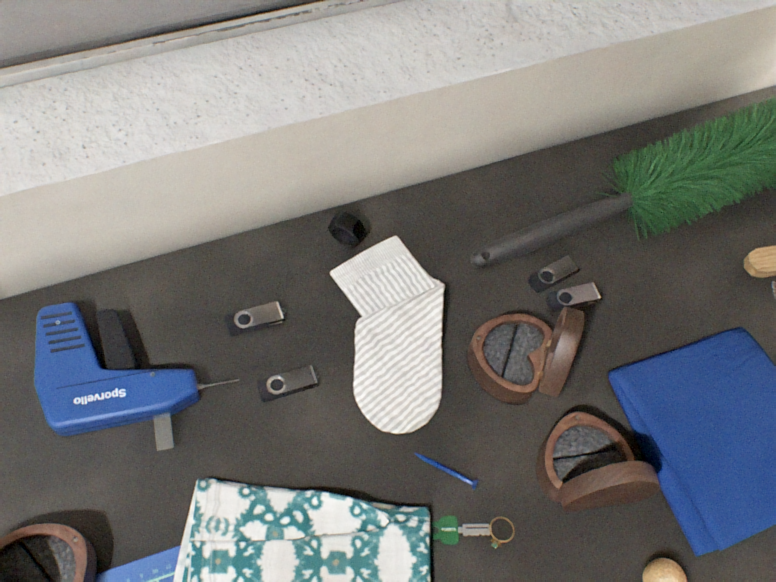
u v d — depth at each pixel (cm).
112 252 71.6
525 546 64.4
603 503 62.2
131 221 68.9
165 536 62.4
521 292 75.4
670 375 71.3
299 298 73.1
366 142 71.9
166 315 71.2
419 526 62.6
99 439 65.6
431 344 70.8
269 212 75.4
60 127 63.8
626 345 73.7
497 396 69.6
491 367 68.8
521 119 78.1
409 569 61.2
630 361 72.9
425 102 70.2
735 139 76.5
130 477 64.3
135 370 66.0
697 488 66.4
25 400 66.6
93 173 62.1
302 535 62.4
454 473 66.1
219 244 75.1
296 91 67.6
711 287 77.4
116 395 64.7
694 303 76.4
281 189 73.1
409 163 77.3
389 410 68.4
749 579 64.6
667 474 67.1
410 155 76.2
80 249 69.5
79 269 71.9
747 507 66.0
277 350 70.6
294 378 68.4
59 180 61.5
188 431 66.5
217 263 74.1
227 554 61.1
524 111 77.1
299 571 60.9
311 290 73.6
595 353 73.0
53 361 65.6
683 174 76.7
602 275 77.0
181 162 64.9
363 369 70.0
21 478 63.6
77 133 63.7
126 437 65.8
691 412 69.5
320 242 76.1
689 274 77.9
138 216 68.7
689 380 71.1
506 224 78.9
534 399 70.4
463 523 64.8
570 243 78.4
